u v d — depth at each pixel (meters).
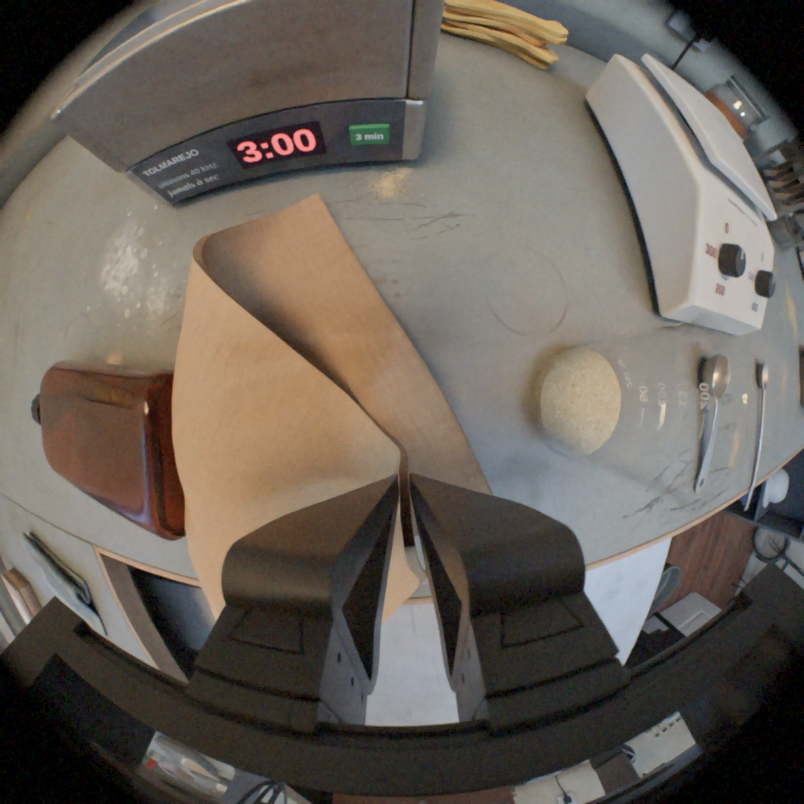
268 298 0.140
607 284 0.154
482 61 0.139
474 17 0.108
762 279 0.093
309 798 0.393
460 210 0.148
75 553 0.146
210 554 0.108
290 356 0.100
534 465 0.157
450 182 0.147
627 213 0.152
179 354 0.097
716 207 0.082
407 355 0.121
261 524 0.114
